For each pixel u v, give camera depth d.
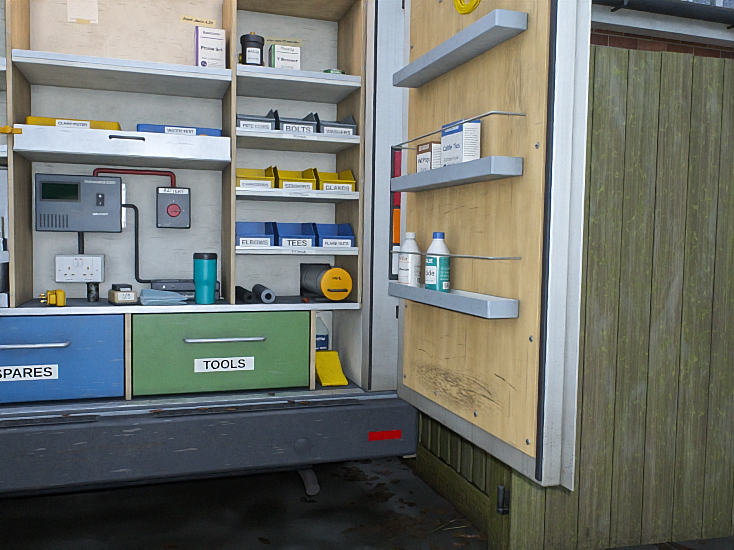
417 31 2.024
